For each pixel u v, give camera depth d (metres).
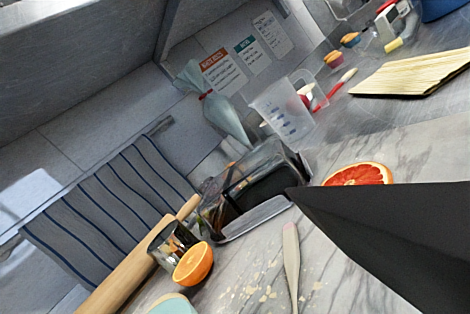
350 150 0.340
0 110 0.429
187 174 0.747
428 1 0.573
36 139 0.578
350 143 0.355
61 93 0.525
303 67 1.085
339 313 0.174
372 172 0.261
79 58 0.464
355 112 0.482
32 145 0.573
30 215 0.552
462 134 0.226
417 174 0.224
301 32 1.149
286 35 1.084
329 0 1.303
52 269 0.557
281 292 0.225
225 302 0.268
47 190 0.574
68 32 0.385
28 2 0.328
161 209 0.638
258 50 0.982
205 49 0.859
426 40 0.526
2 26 0.310
